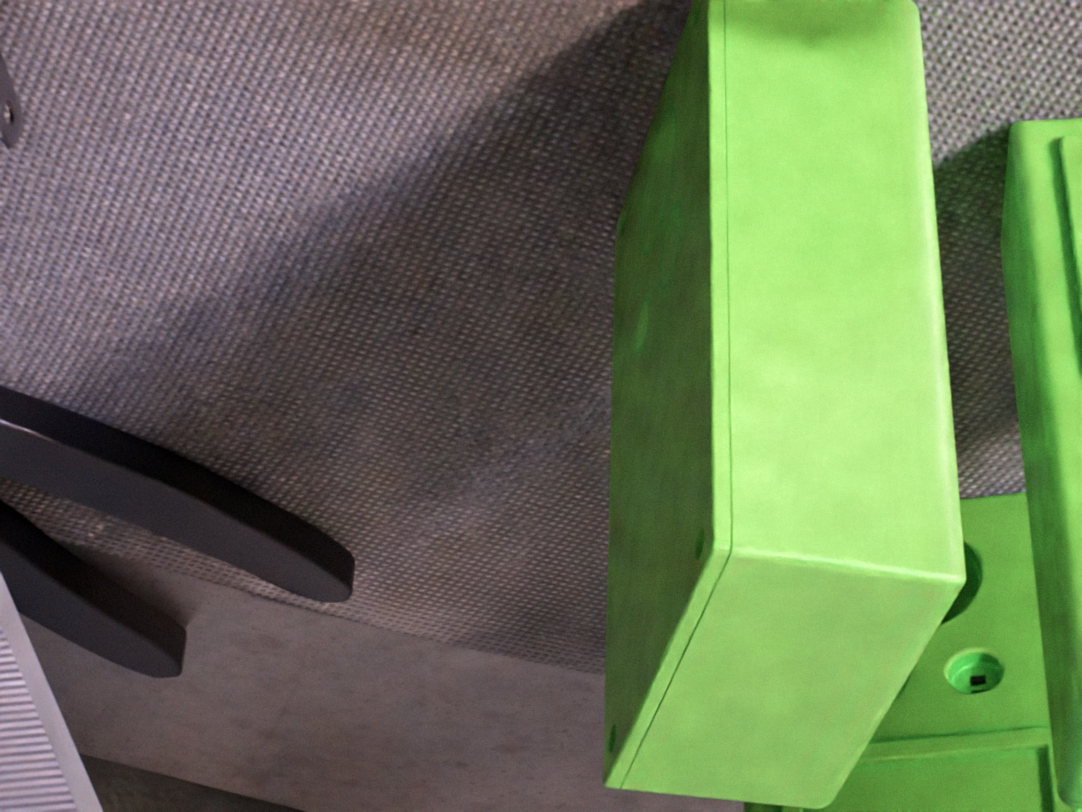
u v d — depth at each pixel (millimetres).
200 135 382
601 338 417
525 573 470
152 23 365
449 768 529
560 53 367
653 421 338
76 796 103
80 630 473
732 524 292
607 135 380
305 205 394
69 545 470
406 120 378
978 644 426
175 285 409
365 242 400
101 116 380
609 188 389
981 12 358
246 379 428
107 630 473
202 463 446
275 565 455
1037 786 408
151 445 440
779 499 296
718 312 312
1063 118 374
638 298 364
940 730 418
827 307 316
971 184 386
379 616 482
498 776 530
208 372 426
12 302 414
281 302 412
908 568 293
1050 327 348
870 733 321
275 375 426
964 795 410
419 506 454
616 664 337
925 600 296
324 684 504
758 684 312
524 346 419
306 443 441
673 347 332
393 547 464
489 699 507
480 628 484
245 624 488
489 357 421
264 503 451
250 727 518
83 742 525
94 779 540
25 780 101
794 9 349
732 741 322
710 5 346
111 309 414
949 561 295
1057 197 363
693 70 349
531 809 541
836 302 317
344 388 429
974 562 441
